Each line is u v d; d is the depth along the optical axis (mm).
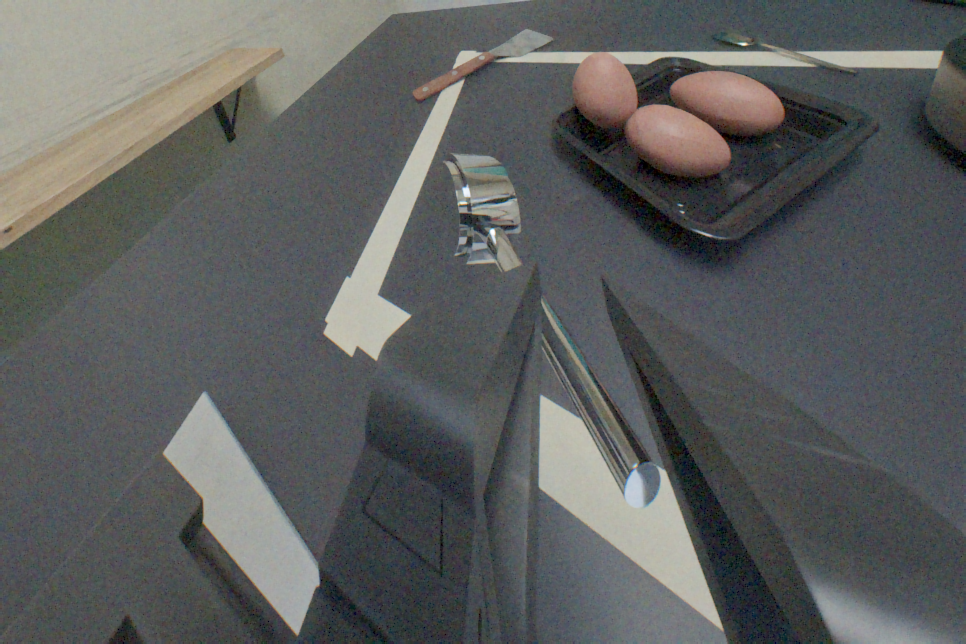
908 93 282
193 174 945
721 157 247
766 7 463
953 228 195
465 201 129
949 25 337
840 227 211
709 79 293
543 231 265
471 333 59
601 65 297
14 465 225
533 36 584
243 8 1140
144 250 383
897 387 151
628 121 287
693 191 256
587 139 330
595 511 145
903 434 140
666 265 220
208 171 984
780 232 218
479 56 559
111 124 713
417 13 966
